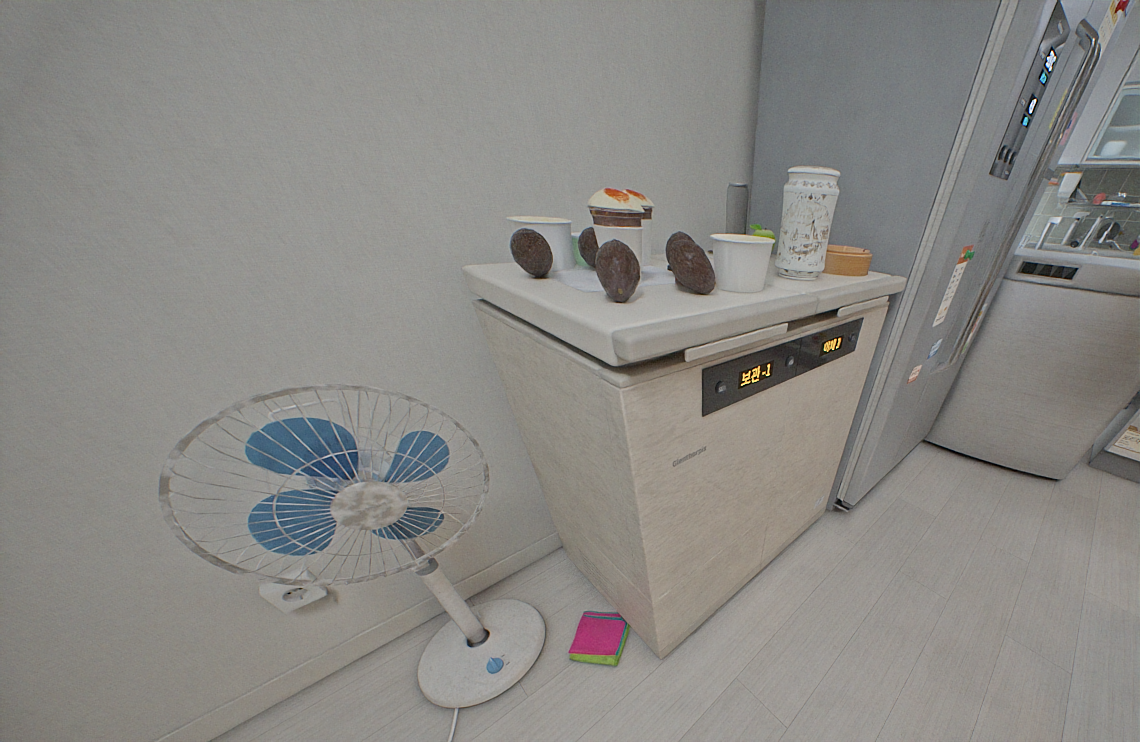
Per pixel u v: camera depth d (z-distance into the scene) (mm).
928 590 1335
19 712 646
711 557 968
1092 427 1701
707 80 989
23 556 577
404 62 620
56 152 461
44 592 607
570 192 881
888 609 1262
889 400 1201
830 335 862
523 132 770
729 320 555
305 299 662
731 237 713
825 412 1069
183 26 481
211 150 534
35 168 457
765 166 1141
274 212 596
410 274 746
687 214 1132
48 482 563
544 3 705
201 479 673
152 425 607
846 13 859
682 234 720
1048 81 859
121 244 518
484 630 1053
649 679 1034
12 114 435
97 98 464
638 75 870
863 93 903
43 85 439
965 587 1356
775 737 941
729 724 958
